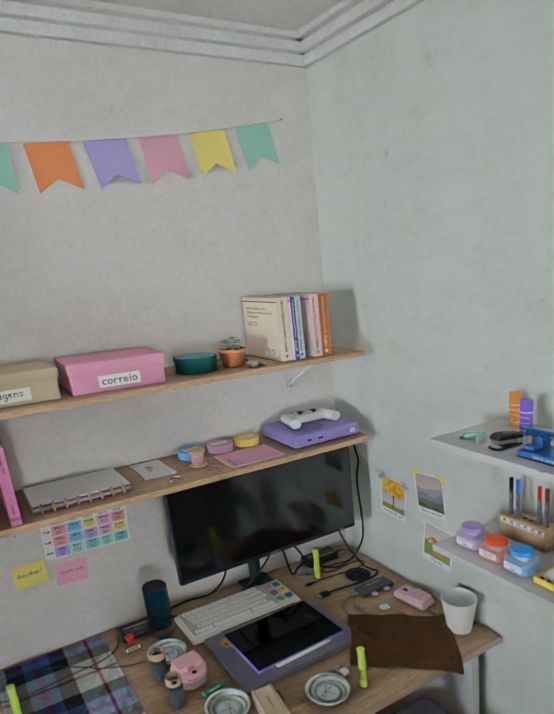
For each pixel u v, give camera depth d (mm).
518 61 1030
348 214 1512
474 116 1130
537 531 1143
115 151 1314
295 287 1629
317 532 1609
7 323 1275
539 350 1132
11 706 1209
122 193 1345
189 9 1257
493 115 1096
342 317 1639
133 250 1383
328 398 1762
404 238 1364
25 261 1269
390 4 1216
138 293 1408
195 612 1543
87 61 1256
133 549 1530
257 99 1467
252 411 1635
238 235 1512
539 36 989
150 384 1268
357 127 1409
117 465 1464
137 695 1288
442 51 1157
